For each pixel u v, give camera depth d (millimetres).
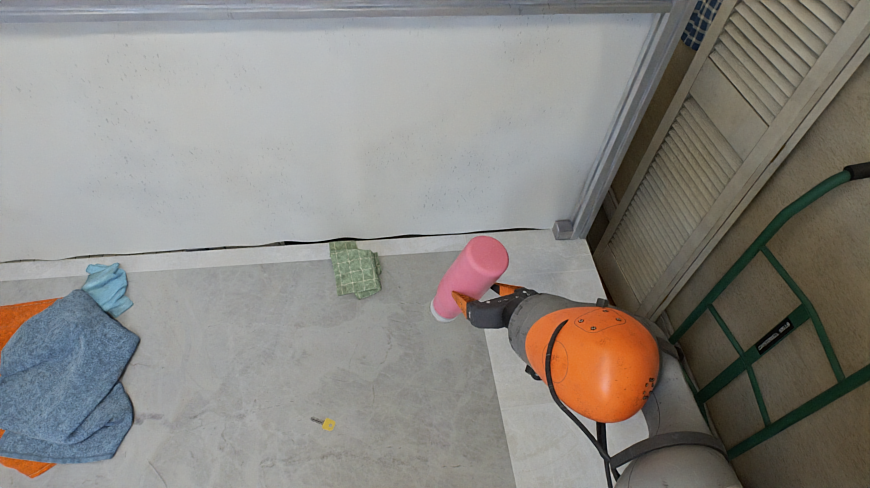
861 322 1318
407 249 1379
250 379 1157
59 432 1027
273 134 1087
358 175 1205
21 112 977
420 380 1177
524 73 1046
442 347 1226
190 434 1084
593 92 1098
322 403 1136
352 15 858
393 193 1271
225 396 1133
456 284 881
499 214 1382
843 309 1365
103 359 1127
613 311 657
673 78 2008
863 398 1327
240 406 1123
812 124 1418
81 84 950
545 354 666
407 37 954
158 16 821
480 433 1118
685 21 940
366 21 919
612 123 1155
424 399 1153
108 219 1221
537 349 683
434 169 1220
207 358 1179
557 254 1397
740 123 1480
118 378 1120
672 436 576
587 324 637
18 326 1183
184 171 1139
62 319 1156
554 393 650
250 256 1340
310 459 1070
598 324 632
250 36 914
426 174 1231
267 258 1339
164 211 1227
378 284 1281
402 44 964
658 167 1873
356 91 1026
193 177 1156
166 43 907
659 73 1023
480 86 1055
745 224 1689
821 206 1408
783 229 1539
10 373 1093
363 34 937
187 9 824
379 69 998
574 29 981
